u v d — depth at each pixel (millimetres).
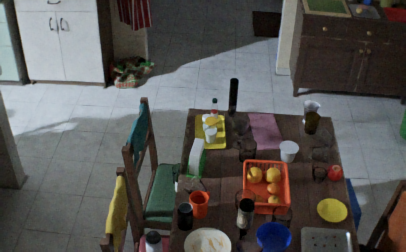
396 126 3728
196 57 4495
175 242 1902
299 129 2484
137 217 2382
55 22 3680
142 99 2410
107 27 3975
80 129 3631
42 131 3602
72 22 3672
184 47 4642
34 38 3784
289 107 3900
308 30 3576
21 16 3662
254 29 4954
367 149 3501
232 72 4300
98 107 3855
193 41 4740
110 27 4082
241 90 4078
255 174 2126
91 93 4009
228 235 1934
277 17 5211
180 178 2190
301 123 2524
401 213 1916
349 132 3658
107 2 3902
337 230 1932
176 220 1993
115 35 4176
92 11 3601
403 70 3714
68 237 2816
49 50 3848
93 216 2956
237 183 2170
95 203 3043
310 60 3740
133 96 3983
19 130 3606
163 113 3806
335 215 2009
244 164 2162
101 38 3806
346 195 2113
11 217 2917
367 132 3662
